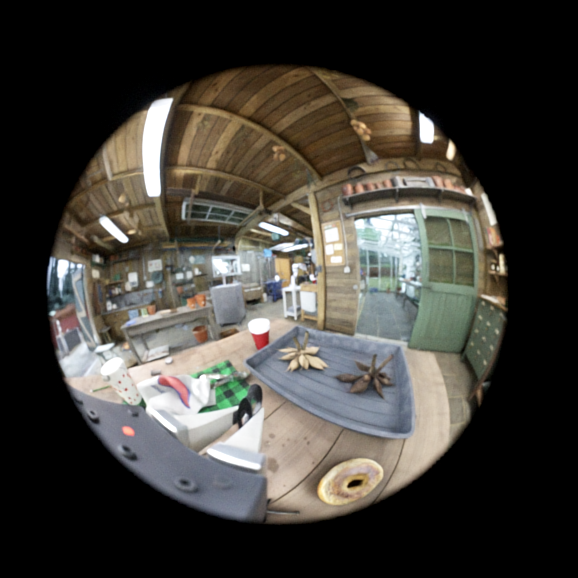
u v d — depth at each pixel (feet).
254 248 15.173
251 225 9.878
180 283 8.892
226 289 7.509
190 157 1.699
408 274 8.957
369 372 0.655
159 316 2.930
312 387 0.774
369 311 8.045
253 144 2.079
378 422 0.283
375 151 1.427
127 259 4.608
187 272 9.504
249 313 11.013
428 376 0.321
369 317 6.972
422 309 2.461
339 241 4.966
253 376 0.965
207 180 3.452
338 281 5.506
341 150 2.127
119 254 3.713
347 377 0.732
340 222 4.672
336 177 3.776
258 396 0.353
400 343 3.442
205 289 11.108
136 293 5.727
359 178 2.900
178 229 7.080
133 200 1.672
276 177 4.417
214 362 1.141
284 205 6.688
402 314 6.000
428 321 2.229
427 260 2.052
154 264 6.922
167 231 5.434
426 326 2.297
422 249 2.130
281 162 3.299
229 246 12.575
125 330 1.686
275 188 5.446
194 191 2.776
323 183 4.397
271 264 17.661
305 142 2.050
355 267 4.715
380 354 0.904
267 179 4.517
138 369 0.633
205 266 10.836
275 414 0.563
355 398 0.555
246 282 14.774
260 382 0.889
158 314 3.183
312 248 9.245
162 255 7.403
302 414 0.544
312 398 0.665
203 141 1.239
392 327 4.911
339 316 5.767
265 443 0.337
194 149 1.416
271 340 1.645
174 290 8.675
